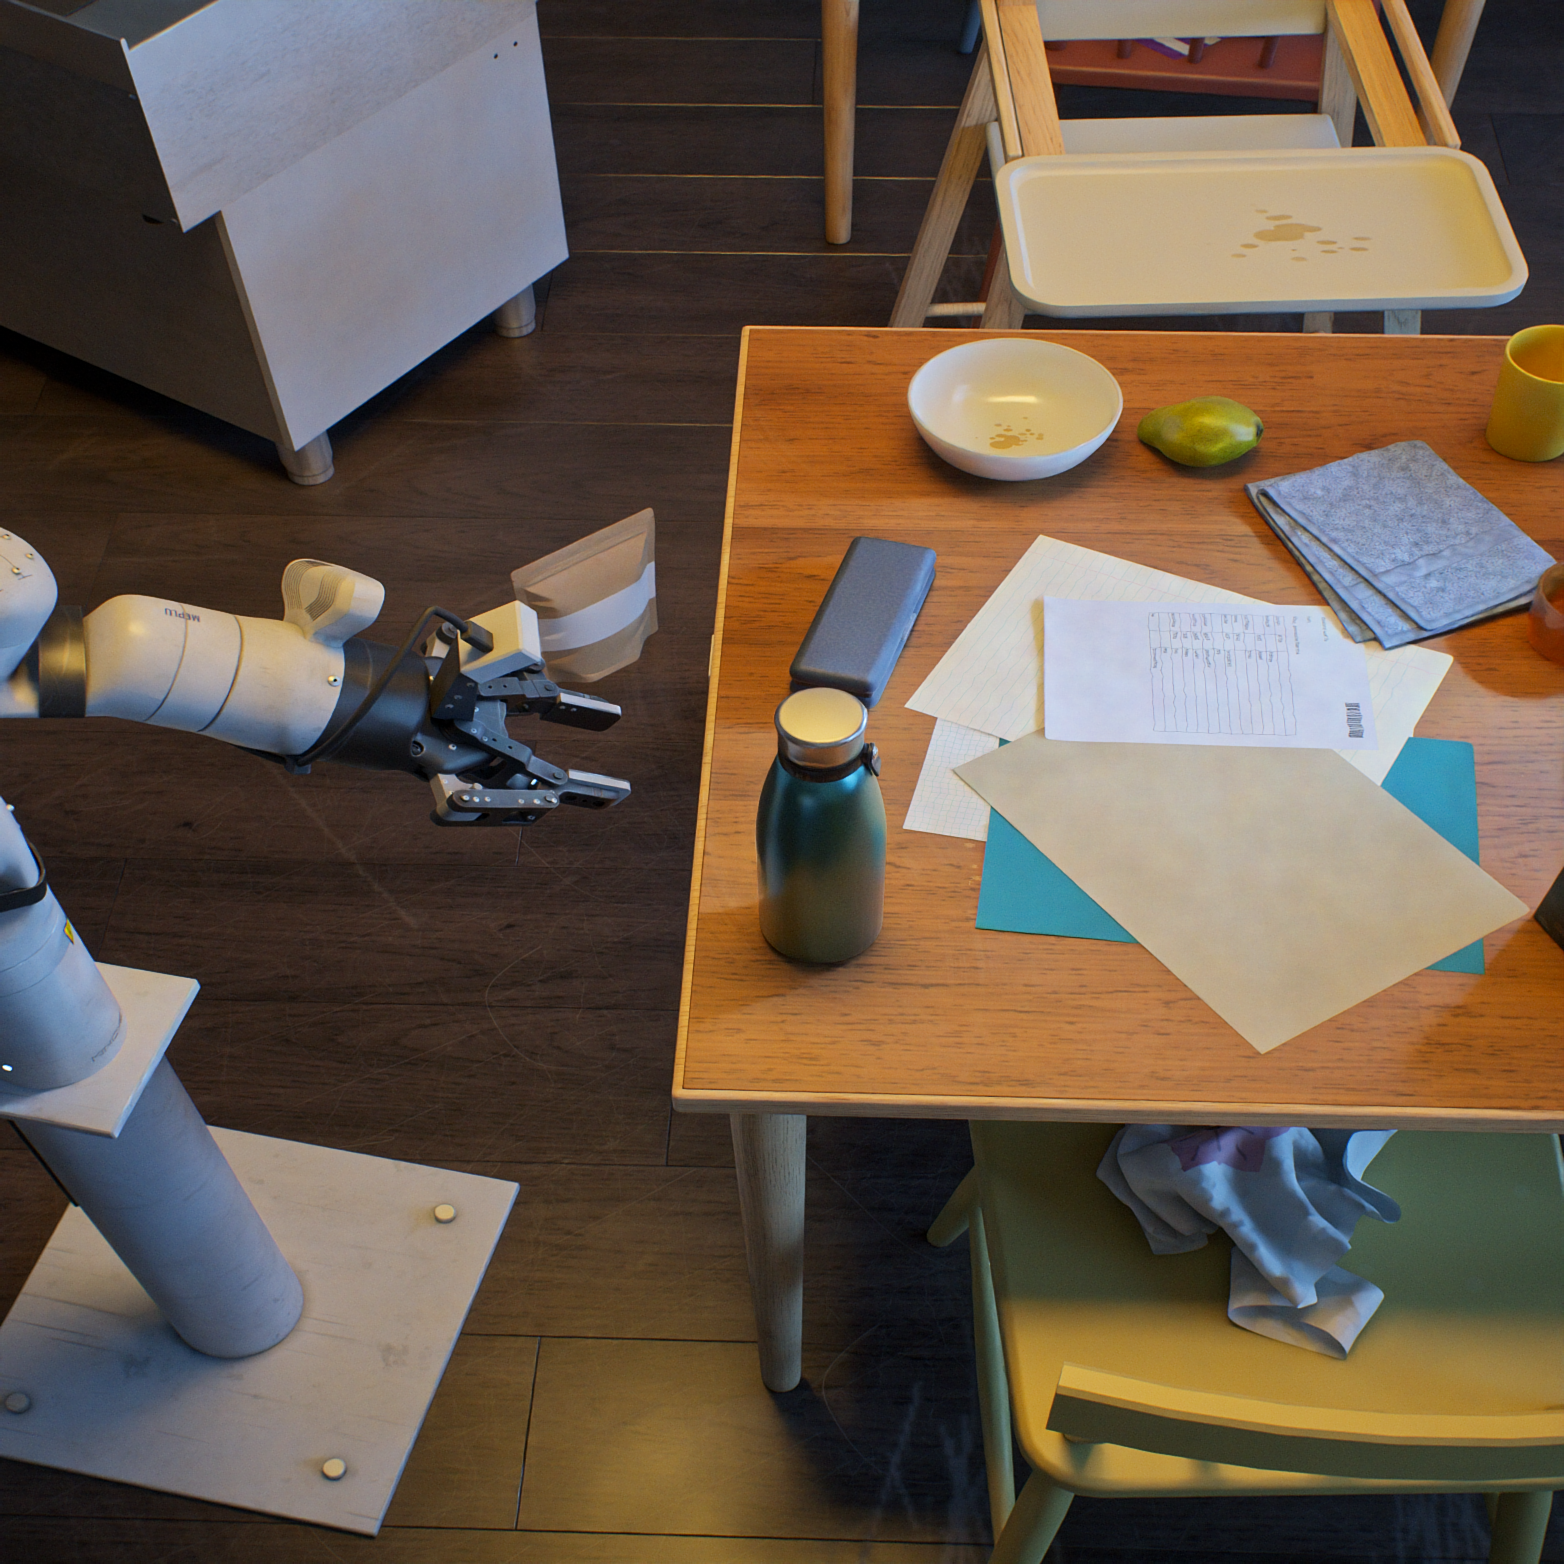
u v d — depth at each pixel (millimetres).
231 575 2611
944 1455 1904
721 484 2704
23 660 1061
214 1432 1912
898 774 1490
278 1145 2096
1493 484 1669
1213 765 1489
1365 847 1443
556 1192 2074
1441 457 1689
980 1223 1861
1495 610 1568
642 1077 2155
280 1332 1954
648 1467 1900
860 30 3357
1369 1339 1510
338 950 2257
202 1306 1839
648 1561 1847
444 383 2833
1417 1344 1507
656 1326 1985
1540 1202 1576
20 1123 1535
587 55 3321
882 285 2954
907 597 1551
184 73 2140
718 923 1411
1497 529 1609
